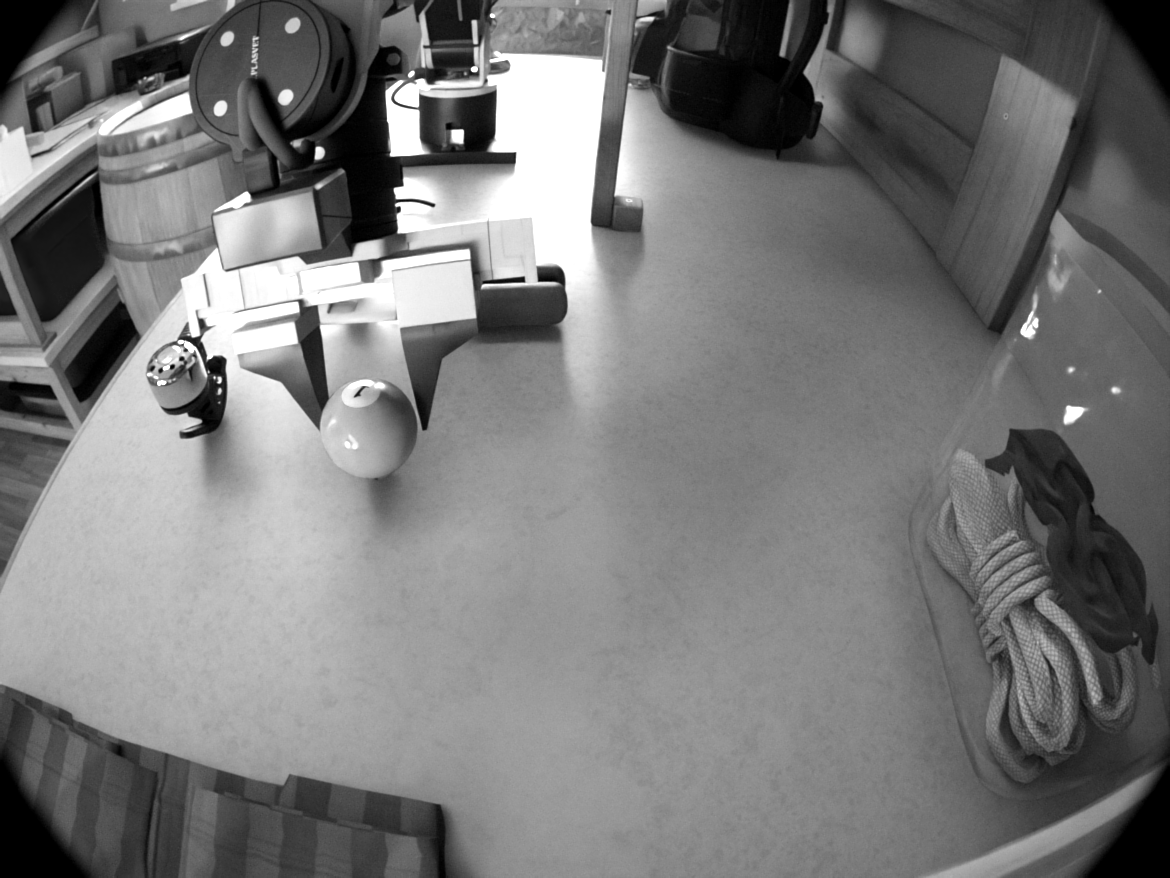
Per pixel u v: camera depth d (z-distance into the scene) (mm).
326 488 309
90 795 156
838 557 306
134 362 365
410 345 282
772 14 653
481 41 537
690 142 740
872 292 509
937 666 259
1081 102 312
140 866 146
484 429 350
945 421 393
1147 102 242
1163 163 244
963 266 534
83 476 288
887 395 406
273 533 285
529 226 273
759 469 346
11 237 962
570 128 736
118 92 1545
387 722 227
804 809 210
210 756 198
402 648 252
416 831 189
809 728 238
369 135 239
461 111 597
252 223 173
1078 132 333
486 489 320
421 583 277
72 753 167
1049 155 370
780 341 436
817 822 205
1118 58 258
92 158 1231
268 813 180
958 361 451
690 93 731
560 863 192
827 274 520
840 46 846
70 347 1323
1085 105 312
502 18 1793
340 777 205
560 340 412
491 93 605
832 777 220
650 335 425
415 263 266
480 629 264
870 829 200
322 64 166
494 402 366
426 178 592
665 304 454
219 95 164
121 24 1595
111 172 1015
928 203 598
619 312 441
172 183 1067
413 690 239
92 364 1533
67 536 257
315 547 283
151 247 1136
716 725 239
